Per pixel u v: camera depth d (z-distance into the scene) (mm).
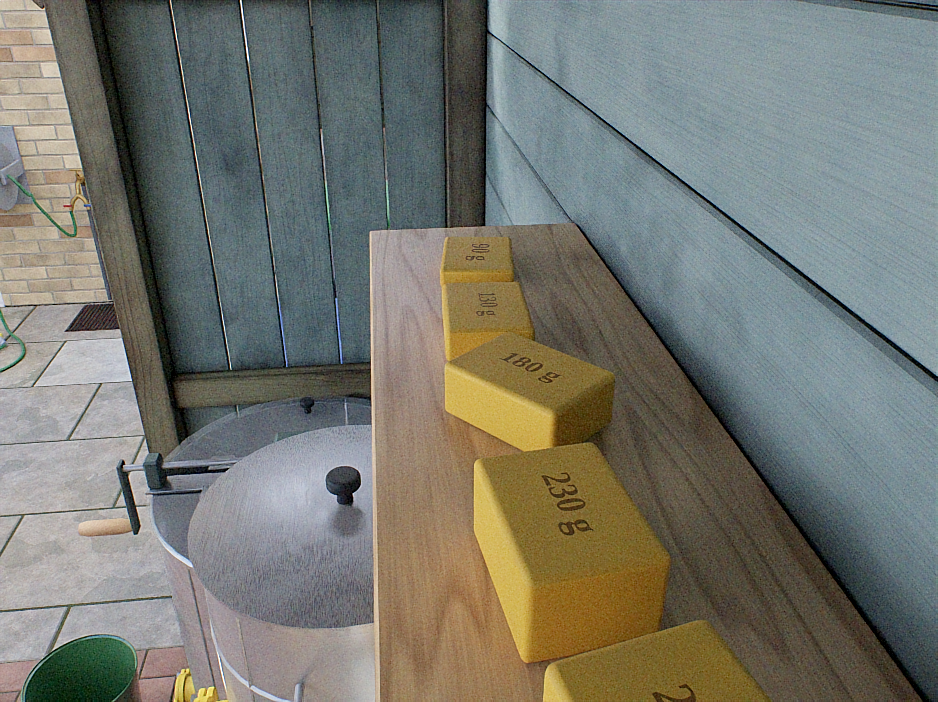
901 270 305
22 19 3653
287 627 601
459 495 411
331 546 665
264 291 1589
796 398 389
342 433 829
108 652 1940
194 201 1487
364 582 634
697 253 502
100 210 1423
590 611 308
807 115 365
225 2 1336
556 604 301
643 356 548
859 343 335
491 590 352
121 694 1771
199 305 1586
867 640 327
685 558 370
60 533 2656
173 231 1509
